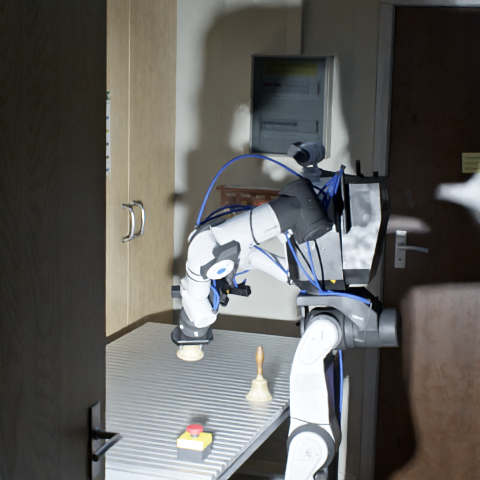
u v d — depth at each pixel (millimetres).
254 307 4740
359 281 3221
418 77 4395
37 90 1948
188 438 2922
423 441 4617
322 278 3226
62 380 2129
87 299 2214
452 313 4497
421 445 4623
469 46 4316
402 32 4387
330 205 3154
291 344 4065
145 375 3649
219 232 3005
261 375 3431
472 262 4441
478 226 4412
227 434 3126
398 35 4394
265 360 3852
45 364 2054
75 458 2213
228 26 4586
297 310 4683
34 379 2016
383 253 4545
